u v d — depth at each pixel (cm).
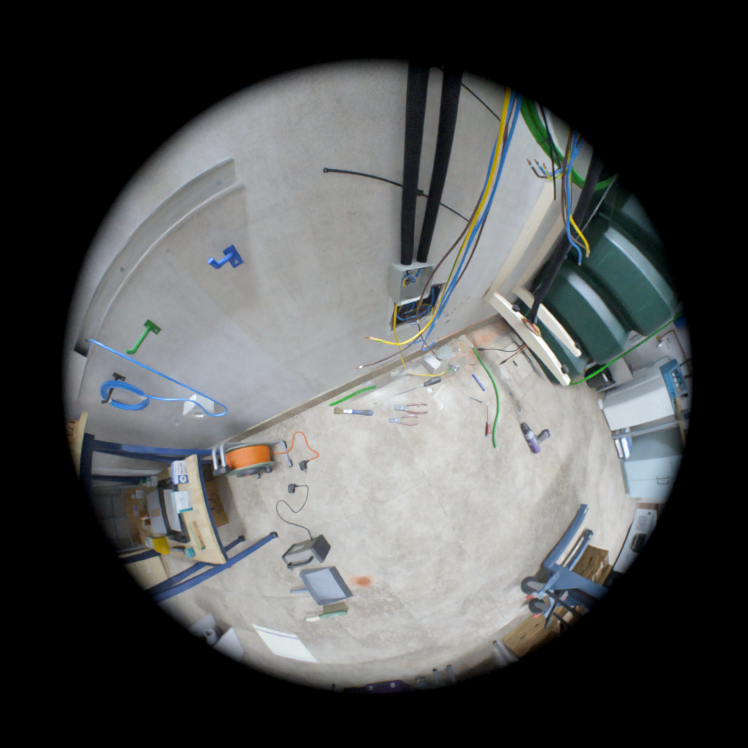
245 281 18.3
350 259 25.4
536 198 15.6
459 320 73.8
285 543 45.6
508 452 62.7
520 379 80.6
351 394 78.8
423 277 36.0
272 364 39.1
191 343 18.8
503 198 17.7
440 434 70.3
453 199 18.4
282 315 28.7
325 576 38.1
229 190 5.8
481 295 60.1
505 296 73.3
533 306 39.3
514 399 75.3
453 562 40.0
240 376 35.1
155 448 19.4
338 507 56.7
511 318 54.0
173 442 33.4
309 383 58.5
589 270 26.1
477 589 27.9
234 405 43.2
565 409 68.1
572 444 56.2
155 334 11.3
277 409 62.9
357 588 35.4
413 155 8.4
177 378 20.7
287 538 47.2
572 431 60.2
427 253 27.0
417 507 55.9
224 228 9.8
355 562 43.4
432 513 54.0
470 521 49.7
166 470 27.9
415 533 50.0
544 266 57.4
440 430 71.1
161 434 25.6
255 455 47.8
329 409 77.3
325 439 70.8
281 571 36.5
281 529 49.2
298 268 22.1
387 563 43.0
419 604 28.3
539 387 77.3
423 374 80.6
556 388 75.8
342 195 14.2
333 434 71.9
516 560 31.9
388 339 59.0
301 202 12.8
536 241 34.5
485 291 58.3
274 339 32.7
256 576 31.1
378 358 68.9
